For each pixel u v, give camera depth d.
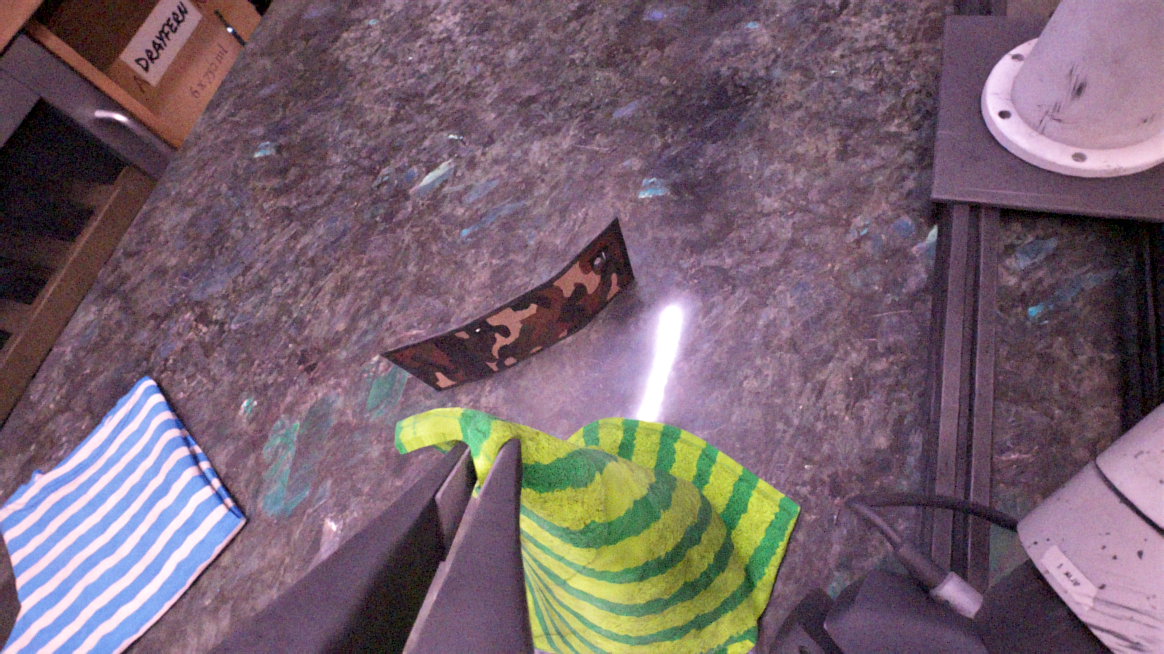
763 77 0.519
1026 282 0.396
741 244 0.457
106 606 0.441
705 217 0.474
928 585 0.183
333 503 0.446
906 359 0.394
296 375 0.503
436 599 0.093
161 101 0.926
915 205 0.437
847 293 0.421
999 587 0.173
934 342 0.383
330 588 0.095
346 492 0.448
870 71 0.495
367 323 0.508
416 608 0.116
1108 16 0.313
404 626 0.110
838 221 0.446
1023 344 0.381
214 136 0.664
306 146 0.621
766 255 0.448
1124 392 0.357
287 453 0.473
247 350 0.526
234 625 0.425
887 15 0.515
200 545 0.441
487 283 0.496
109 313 0.586
